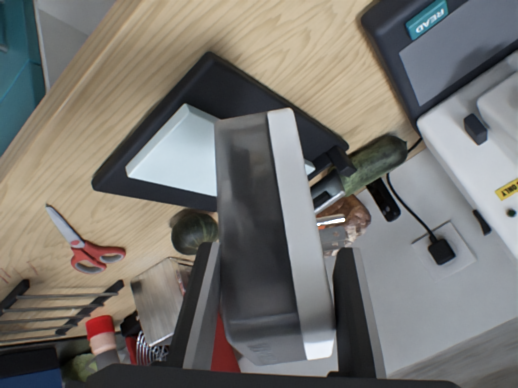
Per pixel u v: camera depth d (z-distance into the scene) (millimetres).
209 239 534
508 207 421
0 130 468
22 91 446
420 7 326
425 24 335
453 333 637
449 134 472
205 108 356
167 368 96
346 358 121
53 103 321
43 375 803
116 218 497
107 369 97
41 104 335
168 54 314
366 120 541
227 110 371
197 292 131
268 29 333
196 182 434
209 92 341
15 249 462
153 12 276
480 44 410
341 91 457
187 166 400
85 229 489
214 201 519
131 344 855
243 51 343
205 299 128
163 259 673
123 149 368
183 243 523
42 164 360
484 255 631
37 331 731
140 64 311
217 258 148
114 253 555
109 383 93
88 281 627
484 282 624
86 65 297
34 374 790
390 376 695
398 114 563
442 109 483
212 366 746
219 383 93
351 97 476
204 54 317
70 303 677
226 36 322
